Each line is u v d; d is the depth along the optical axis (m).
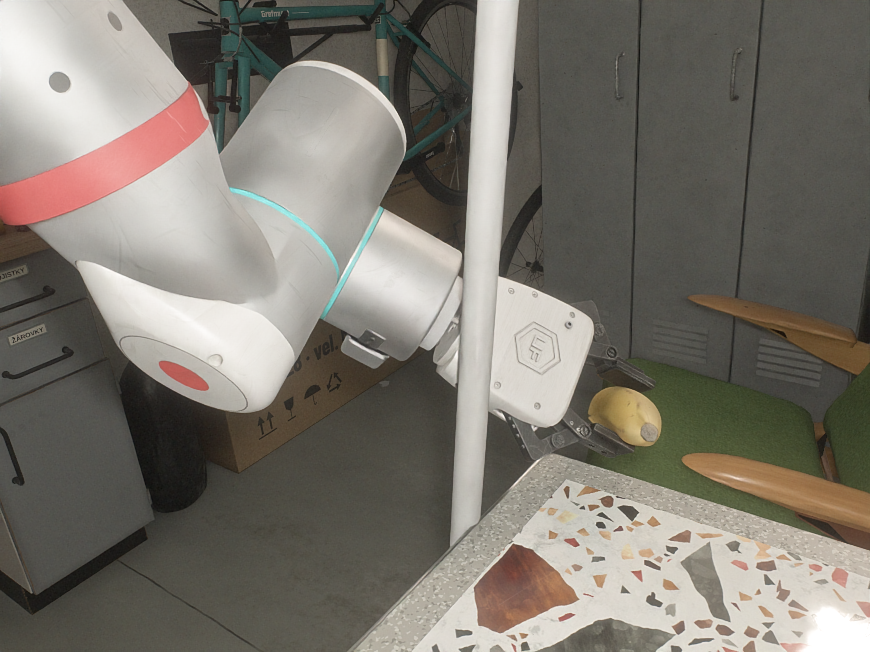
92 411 1.679
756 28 1.771
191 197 0.348
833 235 1.837
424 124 2.438
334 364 2.441
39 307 1.541
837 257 1.850
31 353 1.545
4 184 0.319
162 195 0.339
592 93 2.069
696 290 2.100
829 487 1.045
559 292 2.375
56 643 1.638
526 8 2.658
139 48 0.326
